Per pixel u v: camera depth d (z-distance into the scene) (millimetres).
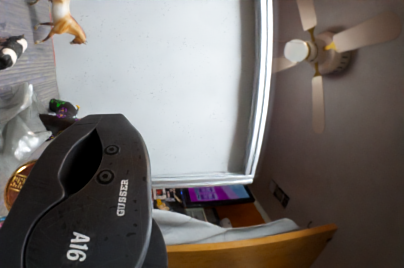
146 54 598
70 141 109
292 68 1282
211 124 636
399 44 441
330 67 817
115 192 76
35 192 79
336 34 761
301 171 1189
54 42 619
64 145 105
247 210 1739
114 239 60
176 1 538
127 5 561
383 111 560
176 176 690
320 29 932
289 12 1207
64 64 639
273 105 1591
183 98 626
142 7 557
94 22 588
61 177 90
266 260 660
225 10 524
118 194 75
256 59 537
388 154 525
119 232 62
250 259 663
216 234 711
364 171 656
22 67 453
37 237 61
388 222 464
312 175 1067
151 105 647
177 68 595
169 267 720
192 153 680
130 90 640
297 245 615
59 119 518
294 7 1137
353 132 748
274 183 1530
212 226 721
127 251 56
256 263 671
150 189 77
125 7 563
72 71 640
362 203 638
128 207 70
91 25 591
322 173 973
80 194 77
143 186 77
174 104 635
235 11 520
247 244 639
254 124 574
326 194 914
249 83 579
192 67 588
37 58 524
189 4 535
